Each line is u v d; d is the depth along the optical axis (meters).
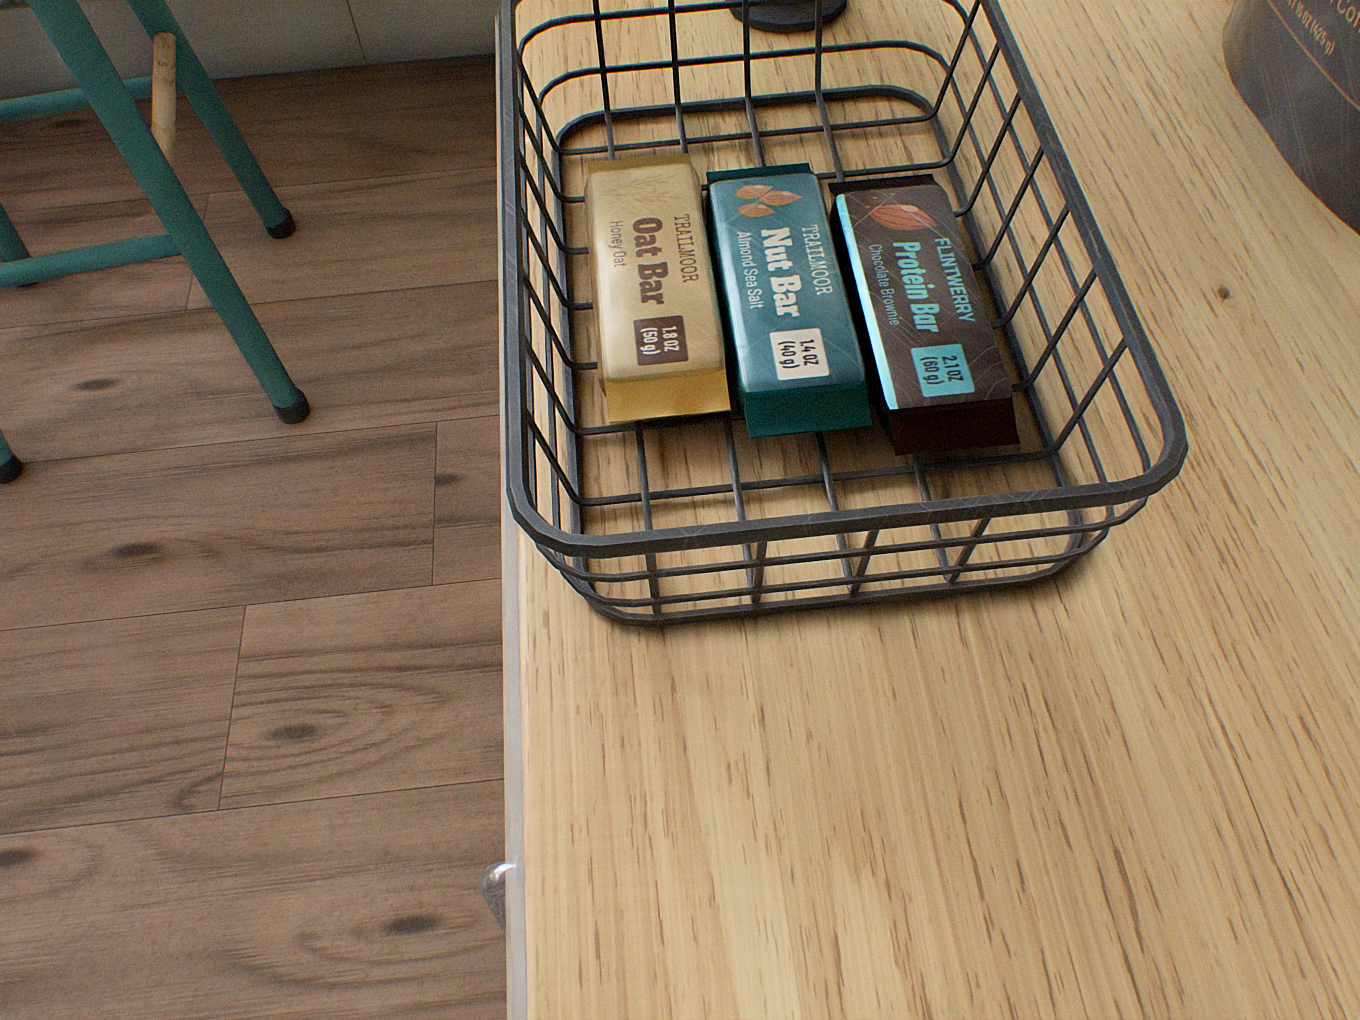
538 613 0.344
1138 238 0.425
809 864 0.299
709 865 0.300
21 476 1.081
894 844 0.301
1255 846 0.298
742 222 0.406
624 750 0.319
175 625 0.984
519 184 0.365
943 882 0.295
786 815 0.307
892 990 0.281
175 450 1.092
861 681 0.328
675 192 0.416
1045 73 0.482
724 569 0.303
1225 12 0.501
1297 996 0.277
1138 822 0.302
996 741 0.316
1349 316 0.399
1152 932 0.287
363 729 0.923
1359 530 0.350
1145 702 0.321
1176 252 0.420
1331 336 0.395
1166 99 0.469
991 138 0.459
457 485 1.057
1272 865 0.295
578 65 0.496
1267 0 0.436
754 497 0.365
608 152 0.463
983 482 0.365
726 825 0.306
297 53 1.402
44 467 1.086
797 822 0.306
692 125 0.471
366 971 0.818
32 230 1.275
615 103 0.481
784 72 0.488
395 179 1.302
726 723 0.322
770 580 0.348
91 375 1.149
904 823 0.304
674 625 0.340
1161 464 0.293
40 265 0.936
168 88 0.981
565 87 0.488
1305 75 0.420
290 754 0.913
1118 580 0.344
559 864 0.301
